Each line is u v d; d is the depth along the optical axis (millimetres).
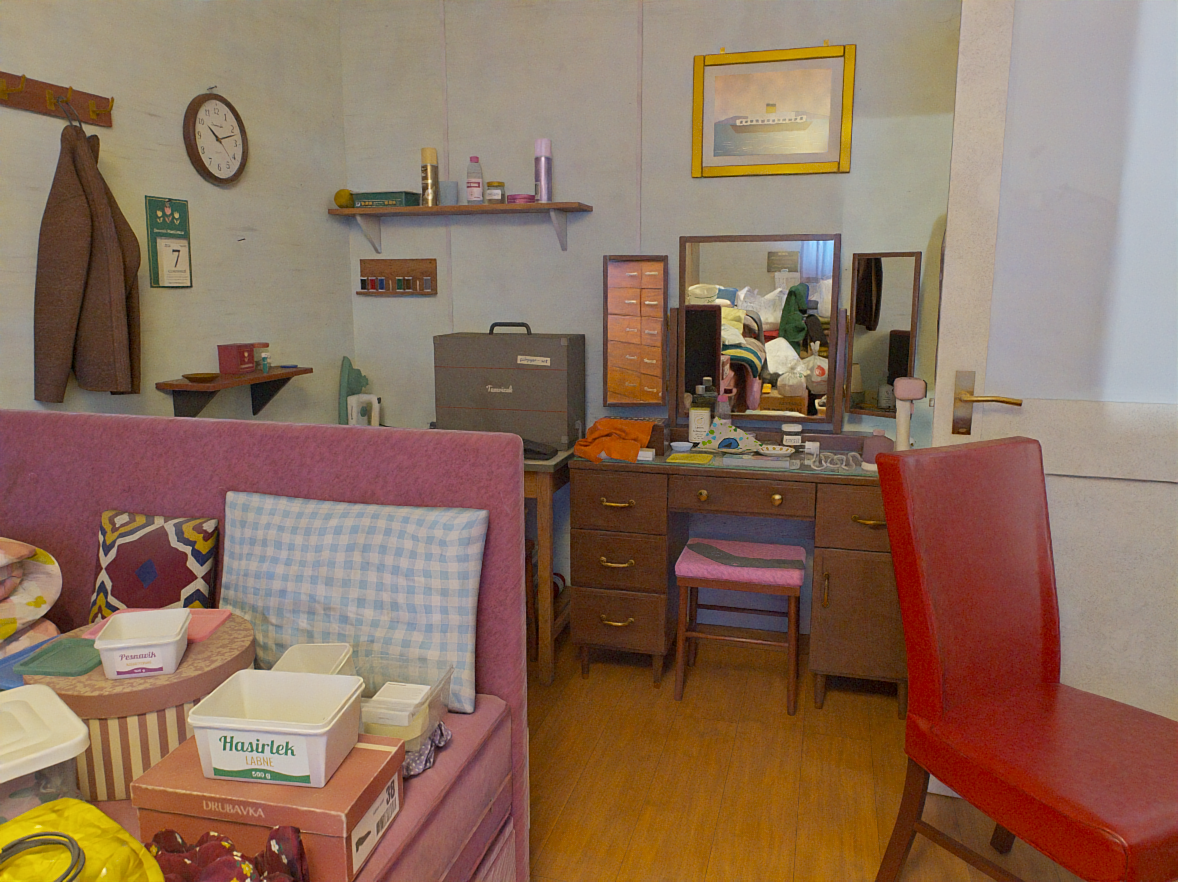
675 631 2937
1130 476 1969
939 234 2752
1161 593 1999
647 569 2723
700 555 2742
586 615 2808
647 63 2911
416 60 3131
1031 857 2003
